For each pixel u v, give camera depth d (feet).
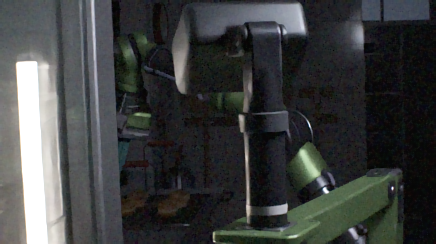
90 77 2.578
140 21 14.978
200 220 9.142
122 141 4.468
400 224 2.715
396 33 29.817
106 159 2.654
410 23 29.870
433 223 22.444
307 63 16.709
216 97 3.820
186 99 16.972
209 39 1.905
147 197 10.042
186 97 16.974
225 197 17.185
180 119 17.193
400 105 29.873
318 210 2.081
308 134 3.652
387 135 30.167
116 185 2.760
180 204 9.453
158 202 9.160
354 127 16.672
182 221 9.133
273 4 1.976
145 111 4.403
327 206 2.133
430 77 29.761
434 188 28.276
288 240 1.774
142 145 15.159
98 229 2.615
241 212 17.161
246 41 1.820
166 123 16.428
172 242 8.657
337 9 16.530
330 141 16.768
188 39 1.909
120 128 4.105
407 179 30.185
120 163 4.526
